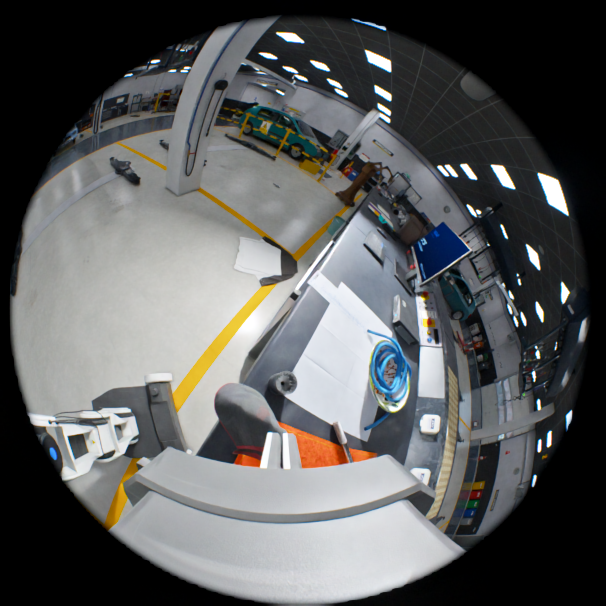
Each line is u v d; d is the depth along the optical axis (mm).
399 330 642
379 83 1423
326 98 4247
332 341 446
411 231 1375
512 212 1479
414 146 4533
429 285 977
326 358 412
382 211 1740
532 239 1107
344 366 429
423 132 2654
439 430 395
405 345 636
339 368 418
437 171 4858
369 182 7092
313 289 497
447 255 605
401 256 1189
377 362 456
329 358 417
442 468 441
